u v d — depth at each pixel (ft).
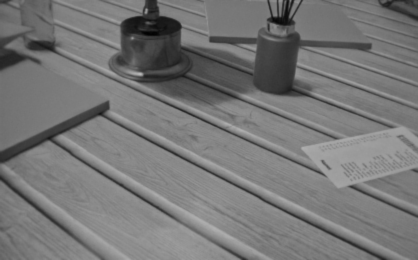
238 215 1.119
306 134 1.461
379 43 2.225
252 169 1.284
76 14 2.261
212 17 2.255
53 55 1.829
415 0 2.517
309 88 1.742
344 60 2.004
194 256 0.995
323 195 1.207
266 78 1.658
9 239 0.983
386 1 2.743
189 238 1.041
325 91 1.731
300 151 1.377
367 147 1.417
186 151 1.334
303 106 1.618
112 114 1.476
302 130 1.480
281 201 1.175
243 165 1.297
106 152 1.298
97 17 2.242
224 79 1.753
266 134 1.444
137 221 1.074
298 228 1.094
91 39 1.997
